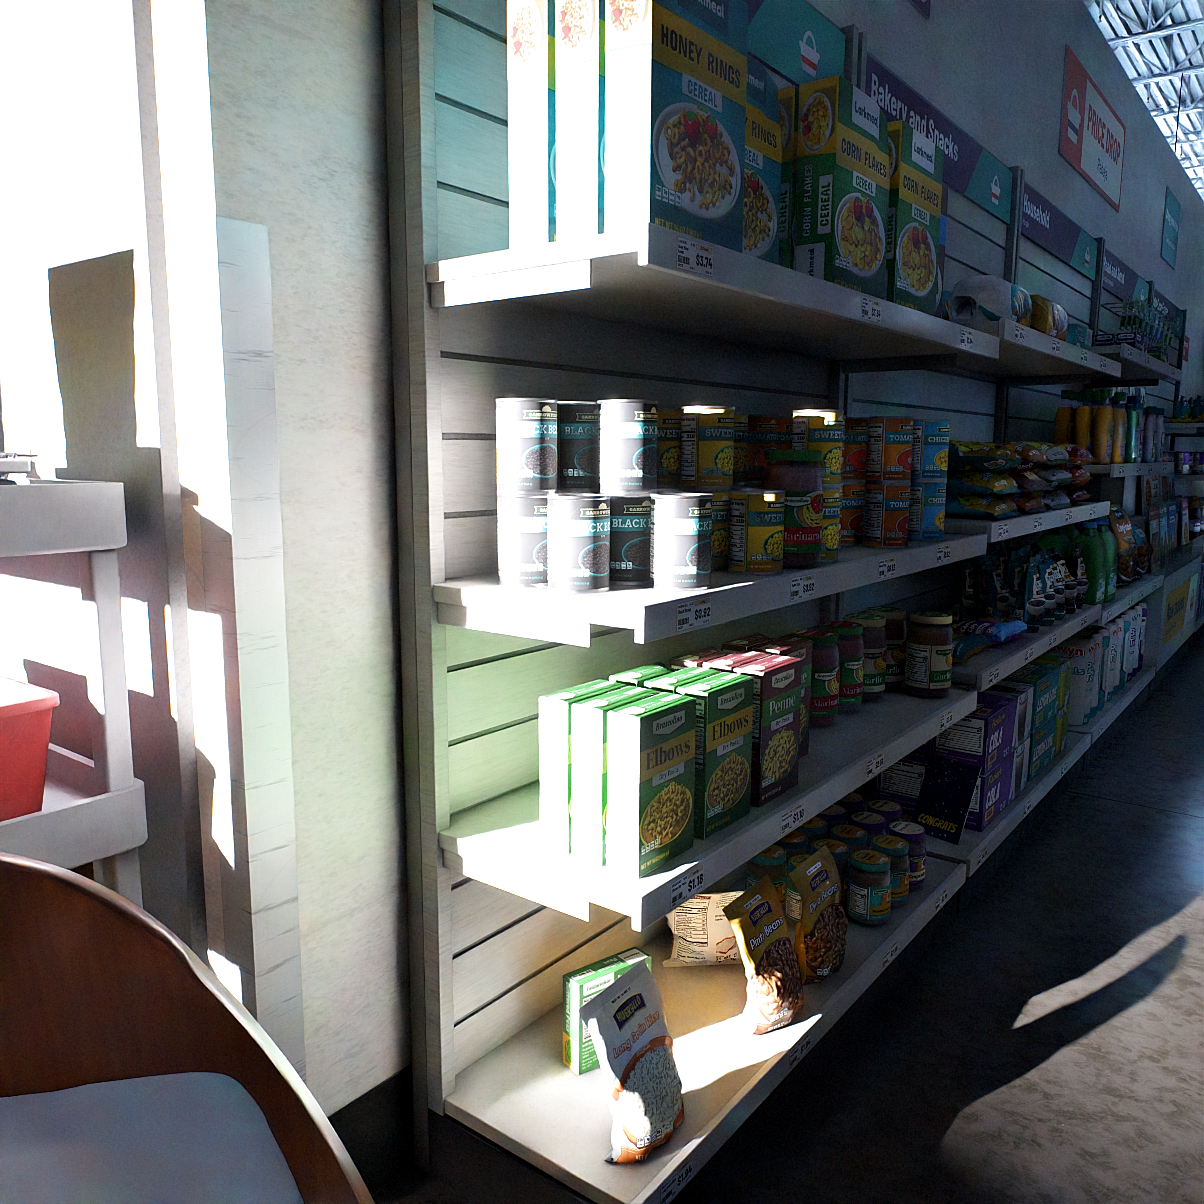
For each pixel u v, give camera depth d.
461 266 1.104
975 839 2.179
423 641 1.212
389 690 1.239
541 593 1.119
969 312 1.991
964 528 1.988
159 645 1.168
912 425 1.645
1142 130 4.590
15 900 0.459
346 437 1.150
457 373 1.227
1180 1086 1.523
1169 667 4.410
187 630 1.164
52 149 1.188
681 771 1.156
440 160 1.172
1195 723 3.586
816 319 1.443
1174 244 5.553
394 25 1.120
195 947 1.212
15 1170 0.436
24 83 1.212
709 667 1.355
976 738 2.199
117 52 1.073
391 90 1.135
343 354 1.136
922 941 1.904
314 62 1.069
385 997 1.284
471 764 1.314
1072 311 3.692
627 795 1.100
